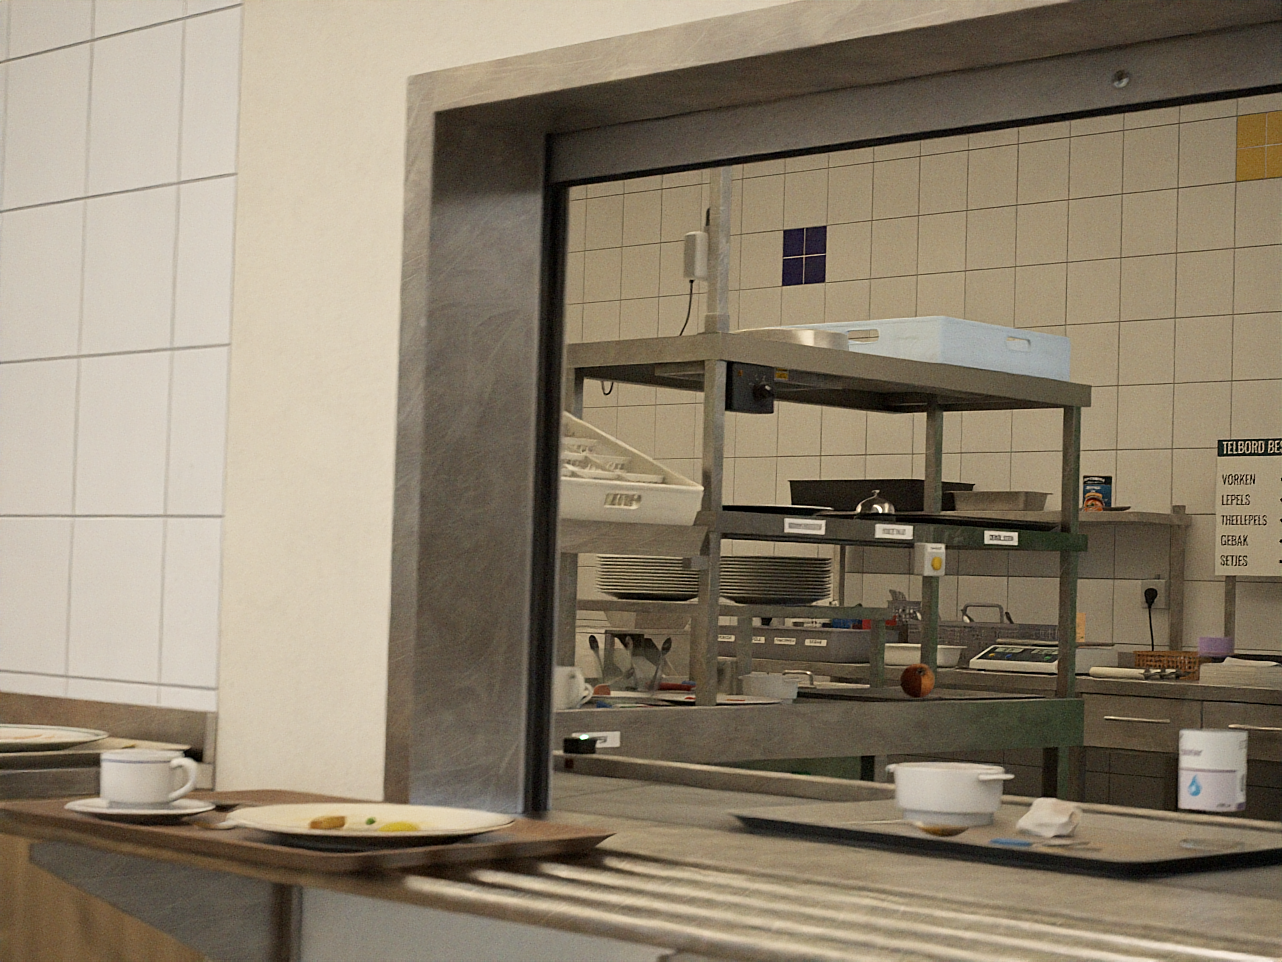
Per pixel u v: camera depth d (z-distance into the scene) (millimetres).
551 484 2715
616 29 2415
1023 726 5314
